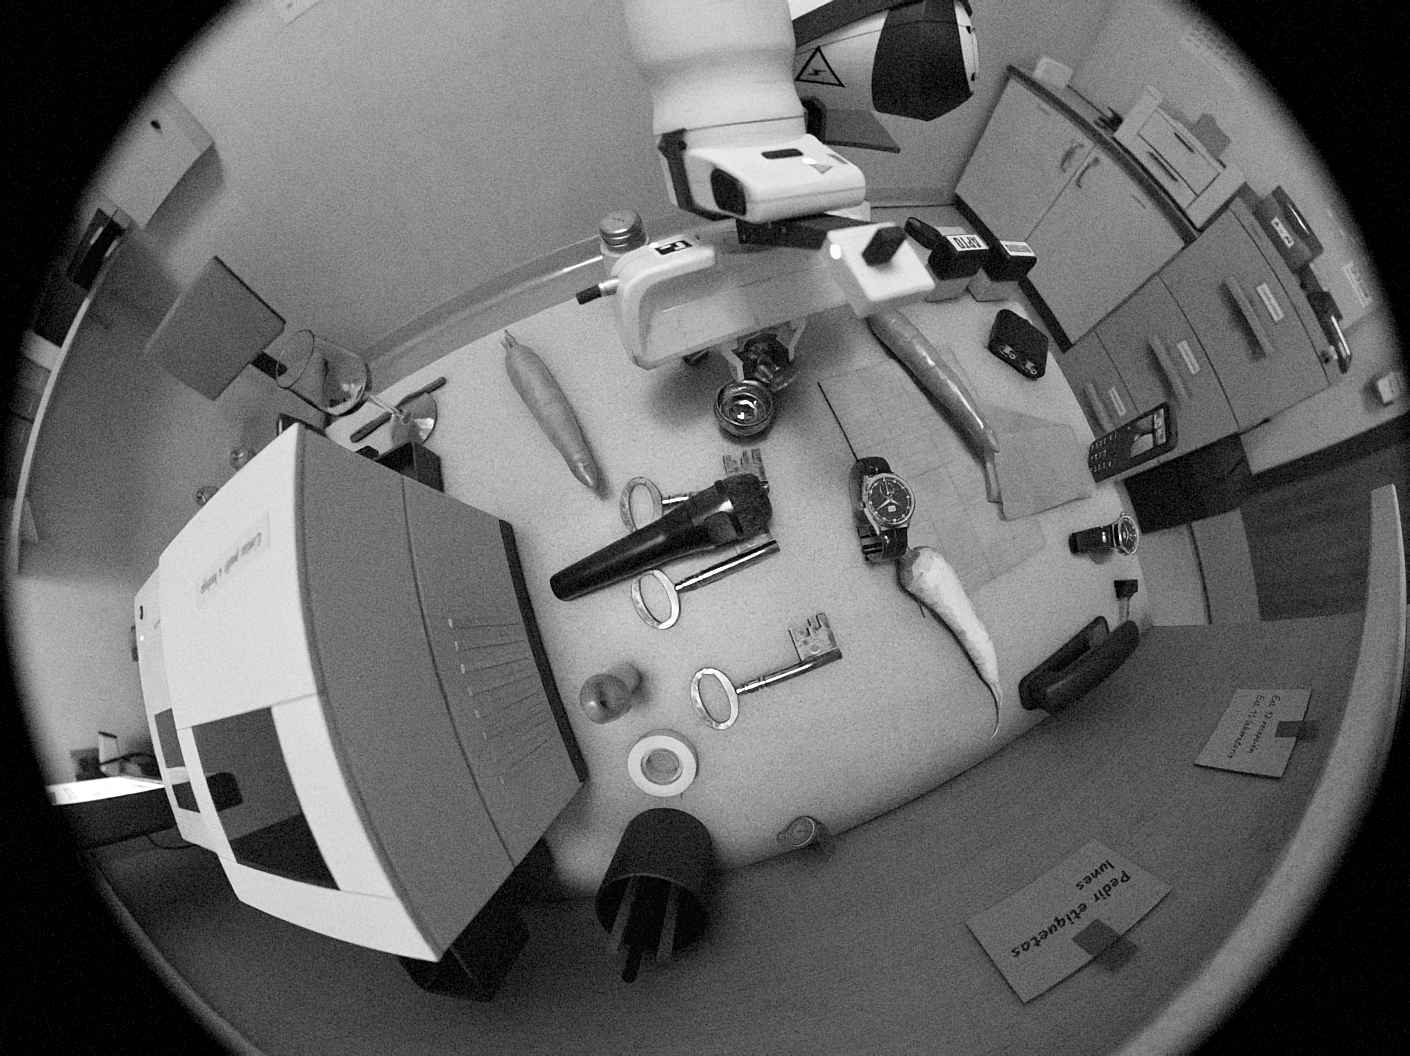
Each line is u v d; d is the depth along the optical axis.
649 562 0.314
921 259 0.407
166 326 0.316
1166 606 1.008
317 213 0.593
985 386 0.372
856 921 0.183
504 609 0.286
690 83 0.126
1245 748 0.091
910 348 0.341
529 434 0.369
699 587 0.340
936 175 1.198
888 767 0.306
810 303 0.270
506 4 0.342
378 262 0.876
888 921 0.171
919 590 0.302
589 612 0.337
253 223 0.465
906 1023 0.089
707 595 0.338
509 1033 0.110
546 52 0.513
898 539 0.290
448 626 0.208
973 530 0.339
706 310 0.248
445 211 0.848
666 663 0.329
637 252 0.228
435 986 0.125
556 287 1.274
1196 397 0.566
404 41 0.312
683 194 0.176
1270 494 0.603
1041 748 0.268
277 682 0.101
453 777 0.157
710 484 0.356
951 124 0.923
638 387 0.375
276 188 0.436
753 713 0.320
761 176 0.140
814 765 0.309
